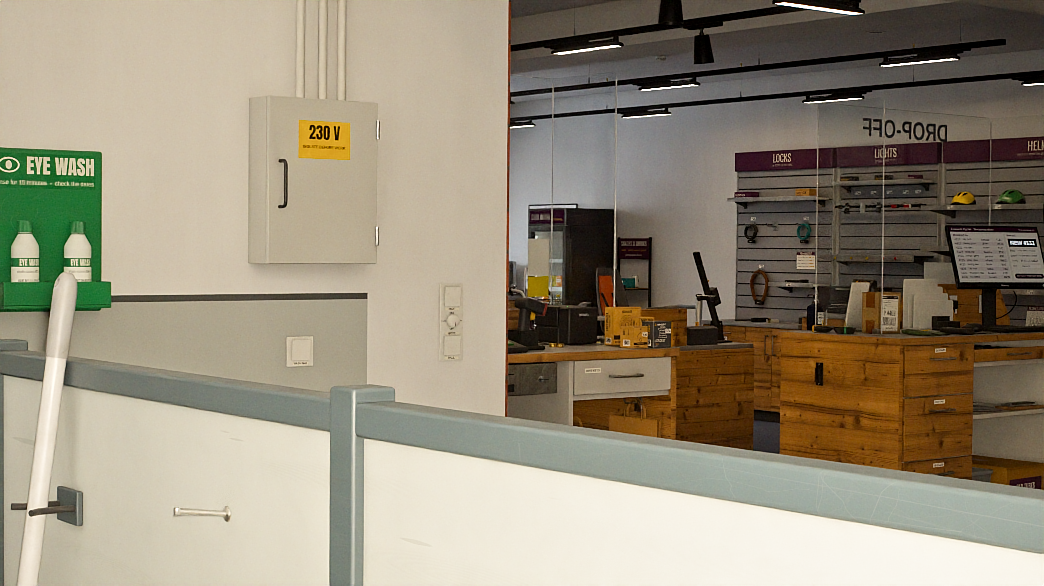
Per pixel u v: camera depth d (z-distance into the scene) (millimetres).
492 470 1324
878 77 13272
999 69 12367
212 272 4452
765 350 13637
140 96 4315
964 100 12619
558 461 1245
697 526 1143
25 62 4125
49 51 4162
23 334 4138
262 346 4548
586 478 1234
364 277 4742
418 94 4840
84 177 4212
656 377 5941
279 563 1589
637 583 1191
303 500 1553
